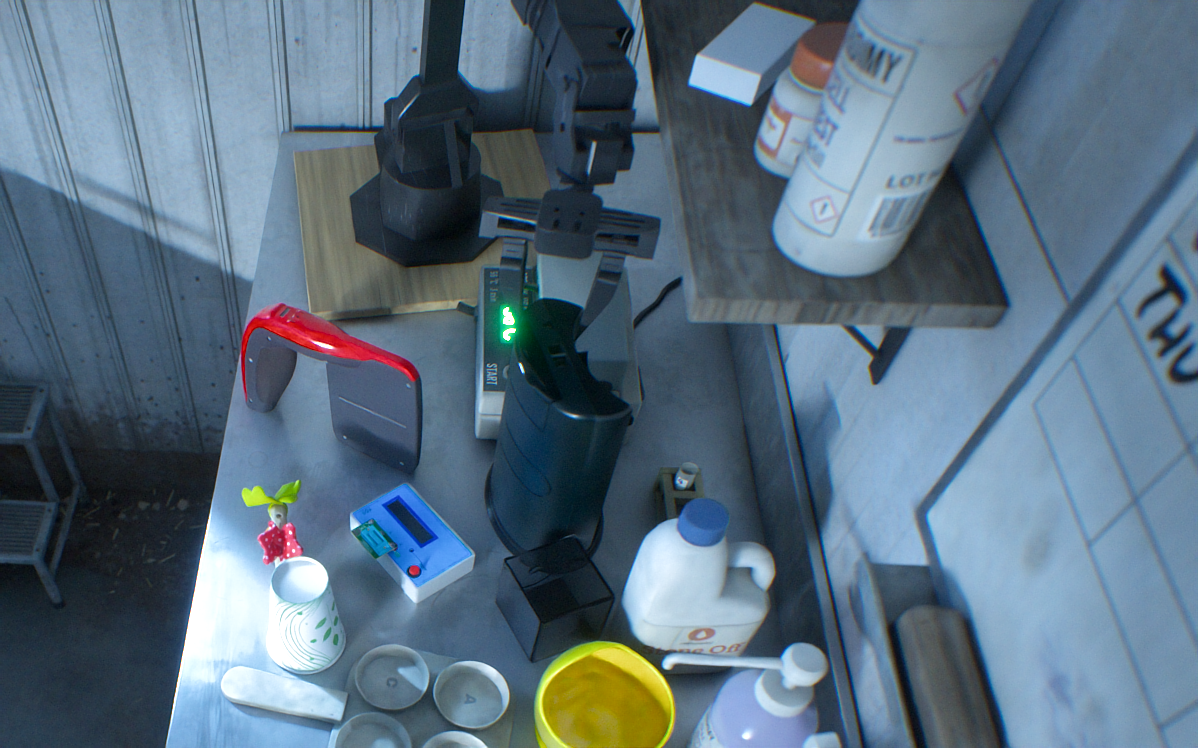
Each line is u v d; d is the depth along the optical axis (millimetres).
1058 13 622
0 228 1719
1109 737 521
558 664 893
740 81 777
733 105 787
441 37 1121
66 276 1793
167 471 2234
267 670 997
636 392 1066
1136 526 510
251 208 1633
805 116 693
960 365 711
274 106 1480
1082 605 548
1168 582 487
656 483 1078
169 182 1608
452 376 1197
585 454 889
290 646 962
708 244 702
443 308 1256
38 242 1735
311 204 1366
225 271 1740
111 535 2234
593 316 907
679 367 1183
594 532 1017
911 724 646
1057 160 615
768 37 792
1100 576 535
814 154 634
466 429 1151
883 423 823
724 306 675
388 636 1010
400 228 1301
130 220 1677
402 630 1013
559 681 946
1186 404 482
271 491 1120
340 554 1068
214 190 1607
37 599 2153
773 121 715
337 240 1322
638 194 1358
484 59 1390
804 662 738
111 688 2025
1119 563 521
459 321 1247
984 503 647
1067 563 562
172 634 2085
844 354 906
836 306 666
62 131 1551
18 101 1516
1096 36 585
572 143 805
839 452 905
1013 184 659
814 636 904
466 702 959
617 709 938
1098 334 547
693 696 954
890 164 603
